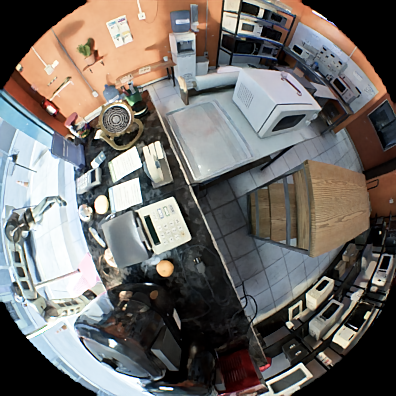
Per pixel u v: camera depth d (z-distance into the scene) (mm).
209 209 1441
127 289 314
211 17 691
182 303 403
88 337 101
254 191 1261
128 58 1113
